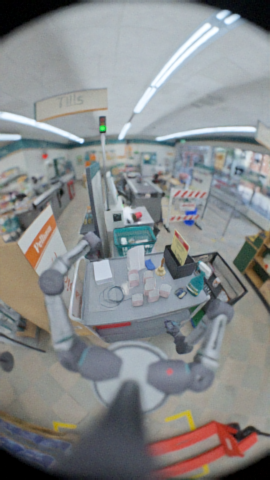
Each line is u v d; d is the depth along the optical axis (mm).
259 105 848
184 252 815
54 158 4788
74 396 629
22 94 669
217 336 280
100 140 7059
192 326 1305
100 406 593
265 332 1035
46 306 308
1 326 560
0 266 413
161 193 2717
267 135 1031
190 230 3065
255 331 1099
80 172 8188
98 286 854
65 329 280
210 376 192
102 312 708
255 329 1121
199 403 583
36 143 3172
